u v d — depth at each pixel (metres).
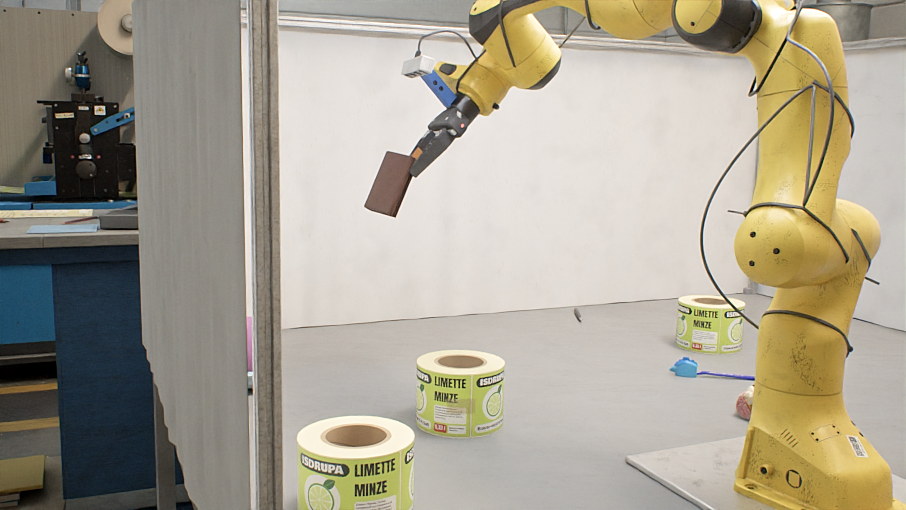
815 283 1.087
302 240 2.009
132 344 2.241
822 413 1.091
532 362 1.769
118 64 4.437
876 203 2.177
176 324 1.177
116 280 2.203
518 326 2.087
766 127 1.096
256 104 0.639
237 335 0.681
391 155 1.496
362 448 1.007
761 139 1.110
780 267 1.023
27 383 3.987
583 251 2.325
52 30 4.299
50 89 4.335
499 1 1.372
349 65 1.990
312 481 0.998
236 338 0.688
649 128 2.352
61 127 3.901
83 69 3.886
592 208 2.317
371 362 1.747
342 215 2.034
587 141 2.280
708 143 2.444
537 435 1.350
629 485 1.167
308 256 2.020
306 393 1.538
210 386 0.881
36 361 3.928
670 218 2.424
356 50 1.992
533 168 2.225
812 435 1.076
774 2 1.116
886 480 1.056
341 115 1.998
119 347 2.230
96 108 3.944
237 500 0.716
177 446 1.232
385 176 1.487
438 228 2.146
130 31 4.017
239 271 0.663
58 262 2.131
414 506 1.090
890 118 2.126
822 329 1.085
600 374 1.692
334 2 6.977
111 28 3.992
